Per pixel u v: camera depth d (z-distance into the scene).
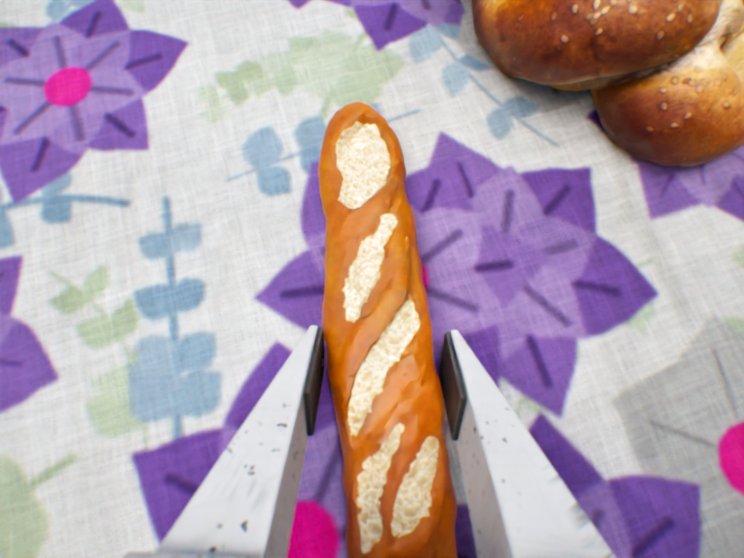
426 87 0.190
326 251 0.150
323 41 0.195
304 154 0.179
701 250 0.171
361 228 0.143
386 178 0.154
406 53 0.195
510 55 0.167
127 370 0.153
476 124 0.185
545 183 0.178
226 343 0.157
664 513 0.144
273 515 0.081
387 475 0.123
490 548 0.088
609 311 0.163
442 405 0.134
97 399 0.150
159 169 0.176
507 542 0.078
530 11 0.152
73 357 0.154
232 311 0.160
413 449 0.124
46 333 0.156
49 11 0.198
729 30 0.148
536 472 0.091
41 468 0.143
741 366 0.159
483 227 0.172
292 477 0.101
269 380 0.153
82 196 0.172
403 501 0.121
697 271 0.169
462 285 0.165
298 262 0.166
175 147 0.179
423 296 0.142
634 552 0.140
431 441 0.127
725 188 0.179
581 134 0.185
